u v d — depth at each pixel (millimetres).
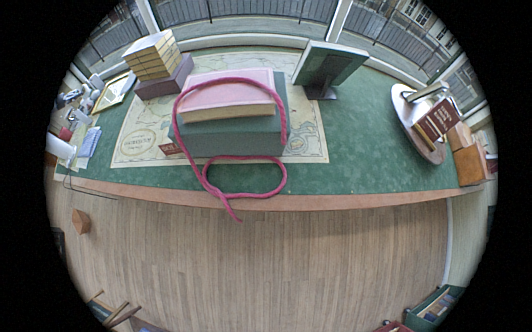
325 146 482
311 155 469
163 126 466
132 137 446
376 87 611
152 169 421
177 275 829
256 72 321
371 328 736
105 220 851
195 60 577
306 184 443
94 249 736
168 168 426
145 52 310
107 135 441
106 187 384
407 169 489
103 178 390
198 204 407
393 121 554
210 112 309
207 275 857
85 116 389
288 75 566
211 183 425
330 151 478
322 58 366
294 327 769
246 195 414
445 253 945
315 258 942
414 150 522
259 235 967
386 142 513
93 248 736
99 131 432
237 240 947
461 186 510
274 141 365
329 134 496
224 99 292
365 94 580
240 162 447
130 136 447
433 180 491
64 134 351
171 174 422
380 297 841
